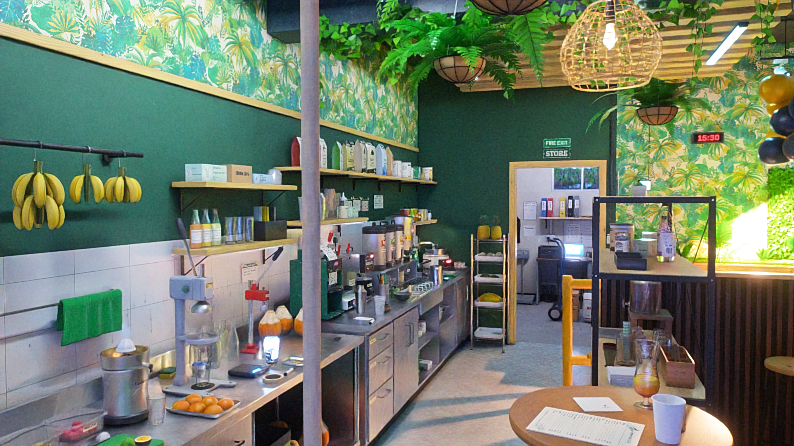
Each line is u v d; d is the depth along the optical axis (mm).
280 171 3883
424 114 7002
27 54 2158
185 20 2995
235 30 3417
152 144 2778
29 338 2176
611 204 6332
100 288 2490
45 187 1968
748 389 3549
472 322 6487
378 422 3851
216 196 3257
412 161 6841
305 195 648
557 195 9692
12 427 2070
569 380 4756
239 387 2604
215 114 3242
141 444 1908
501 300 6715
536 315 8429
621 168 6304
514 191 6677
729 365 3593
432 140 6980
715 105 5993
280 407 3875
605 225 6368
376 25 3569
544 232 9778
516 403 1835
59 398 2253
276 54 3864
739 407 3582
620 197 2363
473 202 6842
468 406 4711
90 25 2428
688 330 3647
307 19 640
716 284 3588
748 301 3535
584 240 9563
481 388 5161
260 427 2936
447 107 6908
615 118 6308
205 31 3151
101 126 2487
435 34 2555
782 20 5027
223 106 3312
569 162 6470
